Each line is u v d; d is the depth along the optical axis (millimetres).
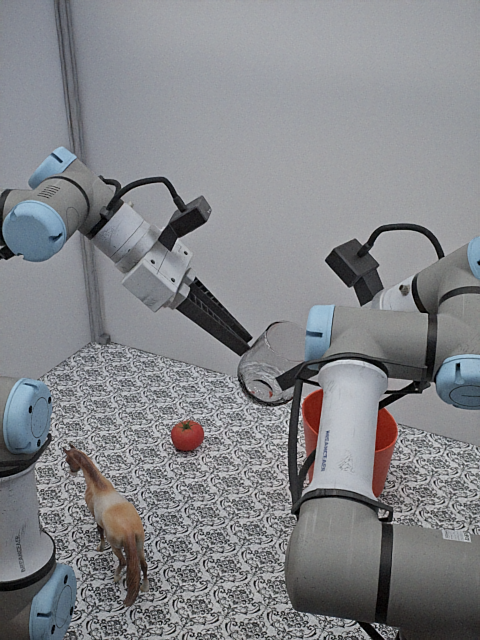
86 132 1492
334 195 1301
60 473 1312
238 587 1093
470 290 709
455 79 1131
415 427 1422
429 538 578
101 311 1680
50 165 875
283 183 1336
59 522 1209
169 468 1323
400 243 1281
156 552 1152
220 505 1242
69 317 1619
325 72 1218
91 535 1184
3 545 812
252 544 1166
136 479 1298
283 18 1213
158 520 1212
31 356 1538
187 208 900
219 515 1222
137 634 1024
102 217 891
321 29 1192
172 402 1498
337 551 572
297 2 1192
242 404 1492
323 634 1023
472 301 701
